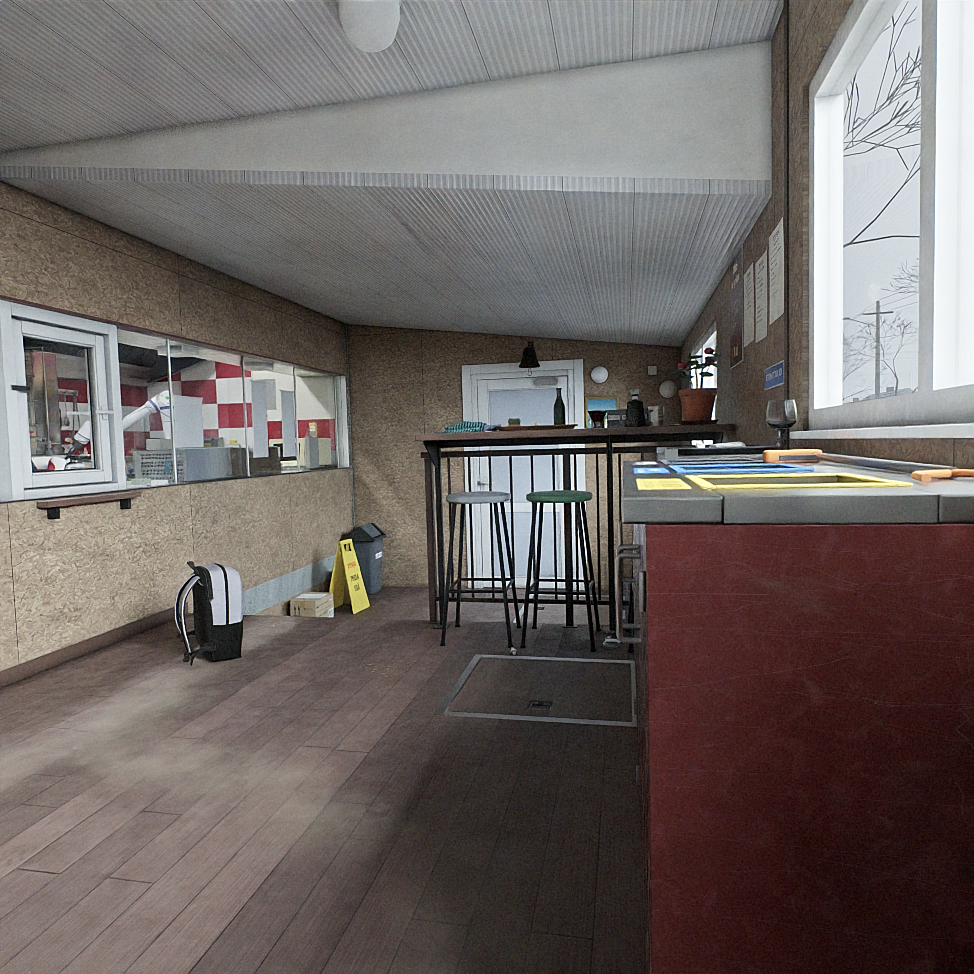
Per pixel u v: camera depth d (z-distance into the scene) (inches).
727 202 91.86
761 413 96.64
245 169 103.15
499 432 127.62
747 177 88.30
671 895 28.71
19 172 111.68
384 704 100.52
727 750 27.83
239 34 82.28
